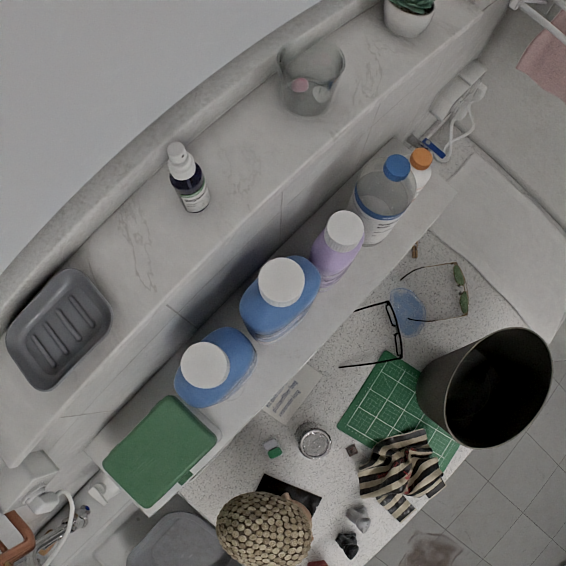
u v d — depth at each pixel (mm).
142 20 327
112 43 323
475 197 1176
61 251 447
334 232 592
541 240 1158
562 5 456
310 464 1030
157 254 470
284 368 775
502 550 1777
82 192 446
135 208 480
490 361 991
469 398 968
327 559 979
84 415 591
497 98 1011
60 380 416
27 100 295
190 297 603
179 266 468
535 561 1758
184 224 477
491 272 1132
